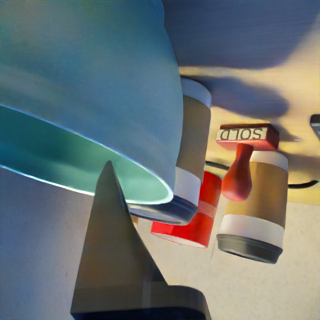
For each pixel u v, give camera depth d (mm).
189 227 531
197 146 308
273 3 219
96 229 117
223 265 621
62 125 152
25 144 297
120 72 172
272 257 386
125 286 92
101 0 180
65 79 158
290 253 574
